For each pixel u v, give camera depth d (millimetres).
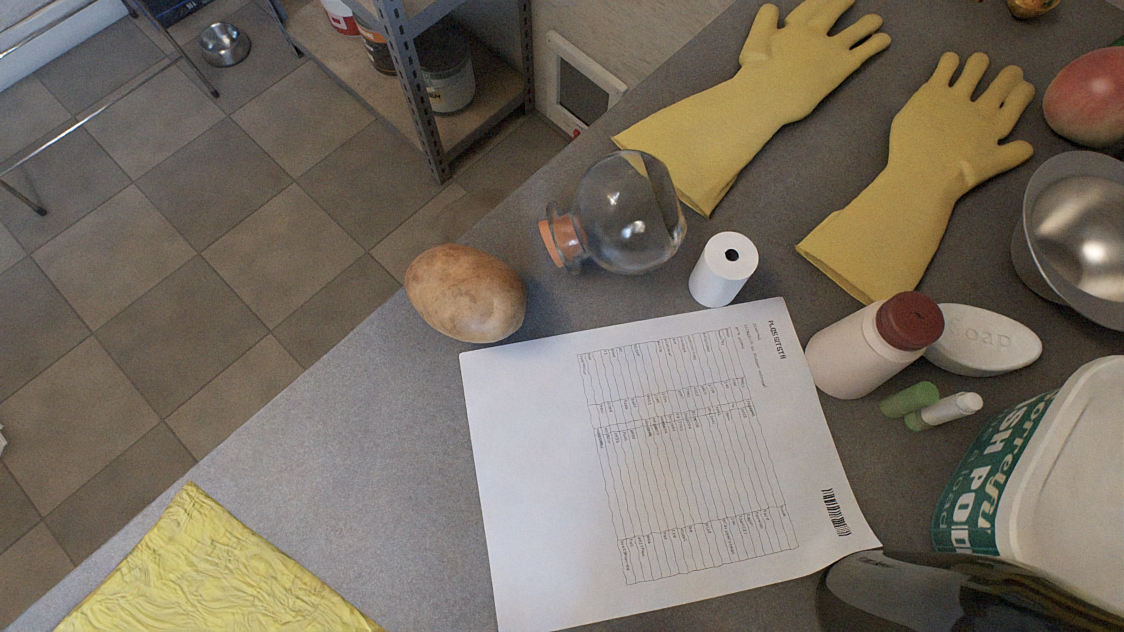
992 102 558
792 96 555
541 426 465
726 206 537
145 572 428
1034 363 489
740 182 545
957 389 481
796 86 557
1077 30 612
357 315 1468
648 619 421
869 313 413
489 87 1587
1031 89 569
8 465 1337
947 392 480
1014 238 494
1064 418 368
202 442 1358
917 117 547
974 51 601
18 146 1627
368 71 1601
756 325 497
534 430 464
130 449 1352
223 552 432
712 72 589
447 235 1545
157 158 1618
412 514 444
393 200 1580
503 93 1580
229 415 1380
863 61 581
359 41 1636
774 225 530
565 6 1278
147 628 415
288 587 425
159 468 1338
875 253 505
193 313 1465
